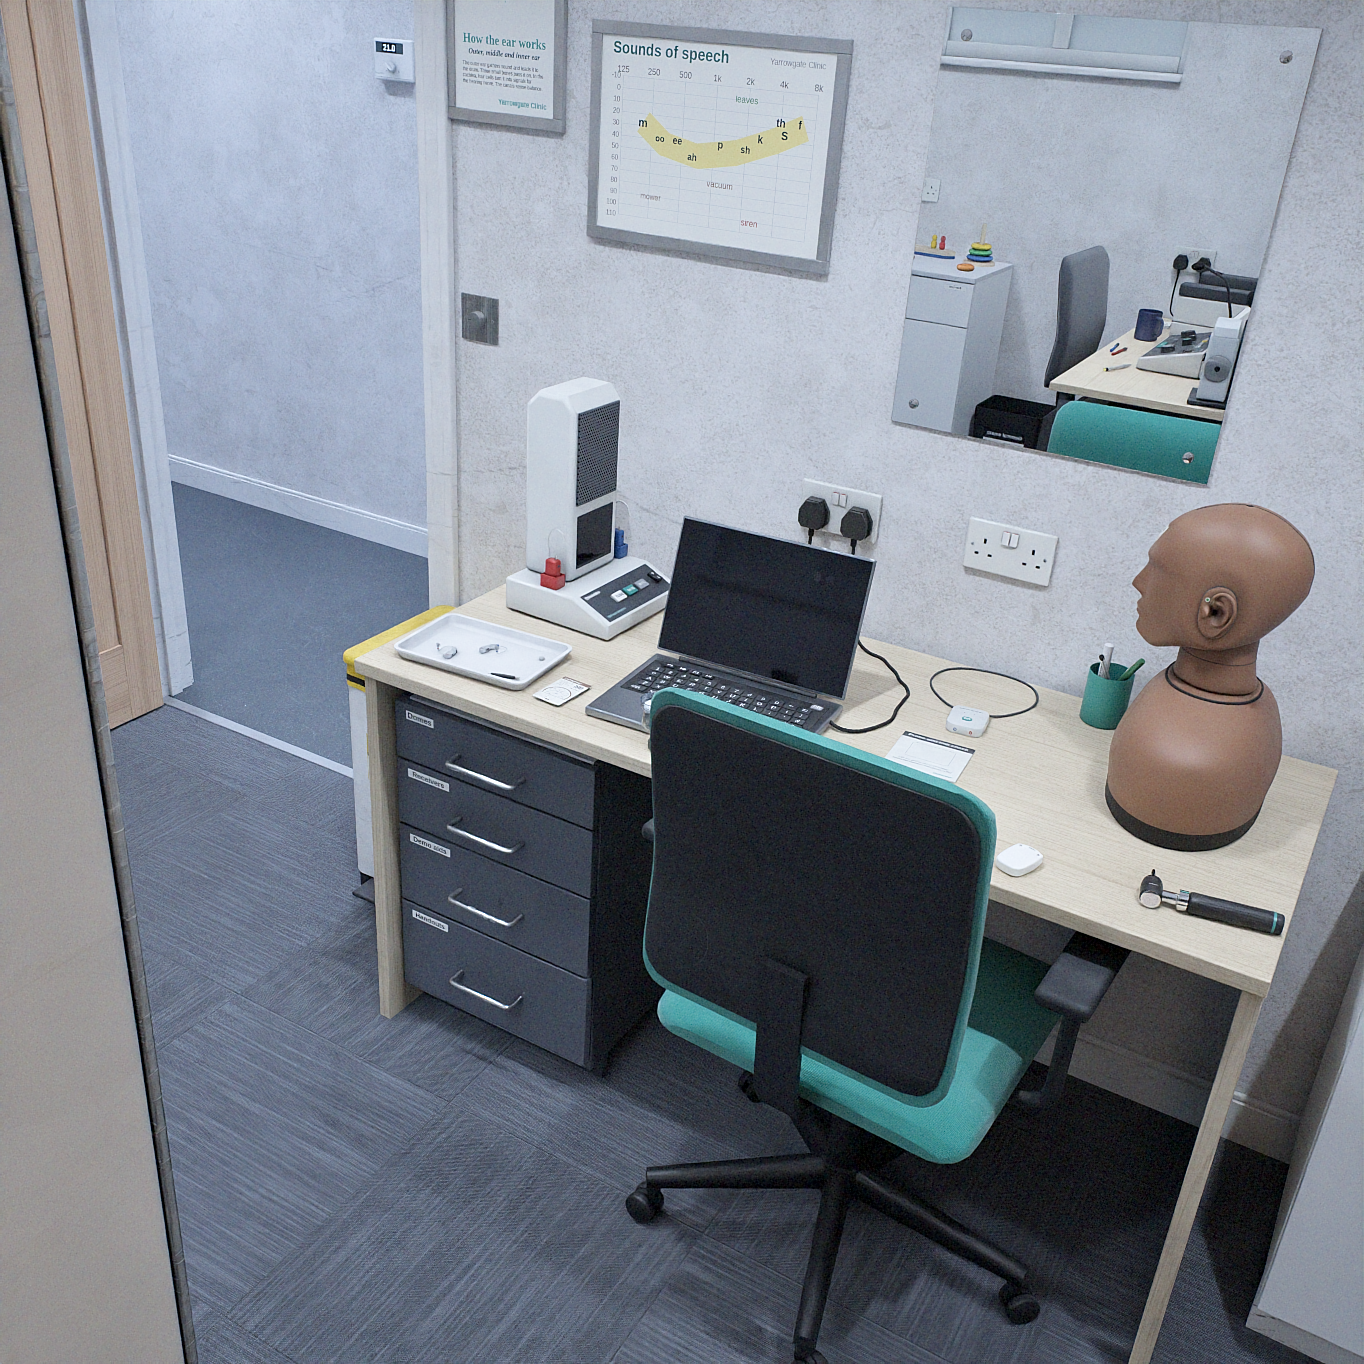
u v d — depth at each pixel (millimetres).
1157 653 2148
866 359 2215
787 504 2387
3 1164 262
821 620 2112
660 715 1601
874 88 2053
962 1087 1768
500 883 2279
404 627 2728
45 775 244
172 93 4383
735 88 2155
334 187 4189
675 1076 2438
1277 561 1733
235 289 4557
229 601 4133
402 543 4573
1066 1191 2258
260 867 2926
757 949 1679
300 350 4508
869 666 2278
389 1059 2433
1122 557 2120
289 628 3990
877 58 2036
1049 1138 2361
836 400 2268
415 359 4274
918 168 2063
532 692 2120
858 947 1595
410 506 4513
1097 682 2102
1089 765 2021
